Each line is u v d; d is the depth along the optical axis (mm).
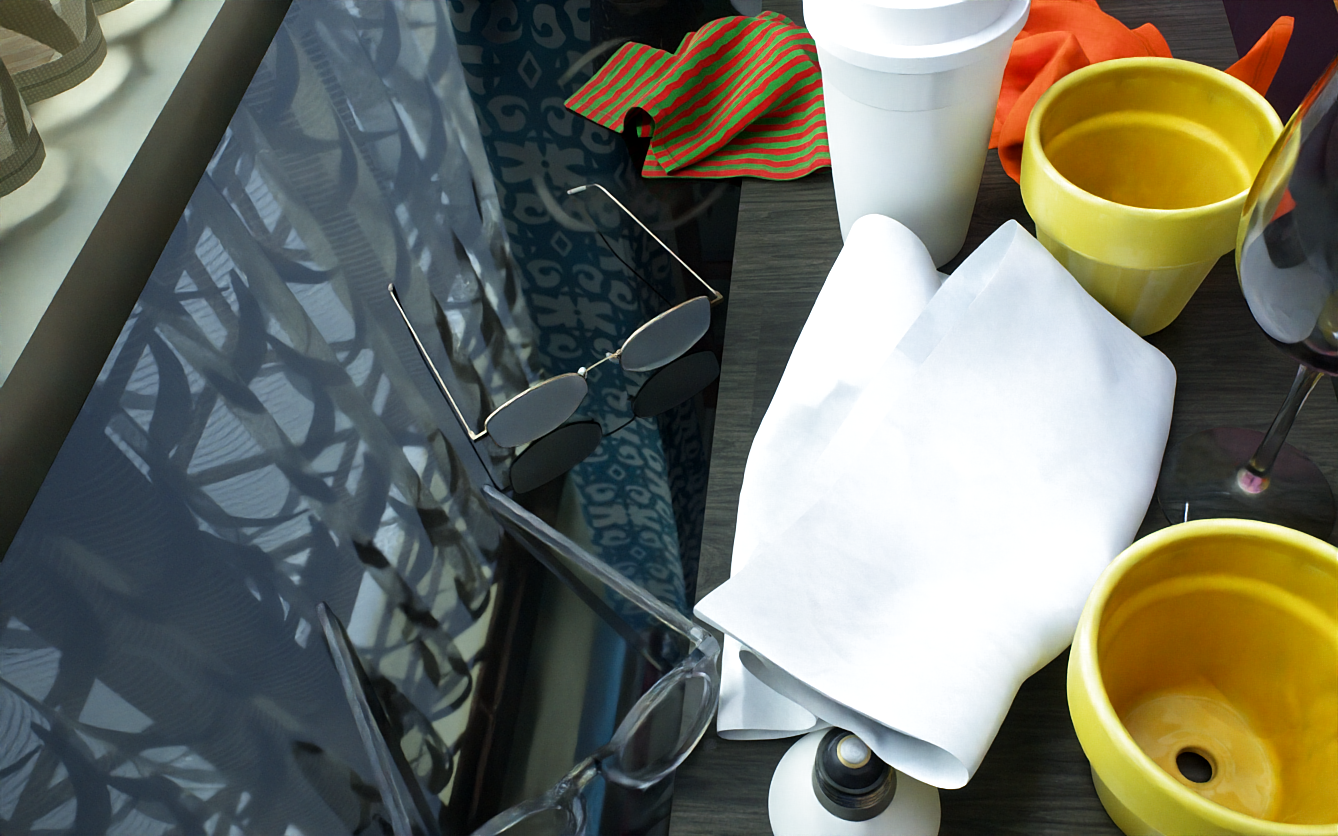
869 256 511
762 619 388
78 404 624
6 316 599
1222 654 401
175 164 708
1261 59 584
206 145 741
